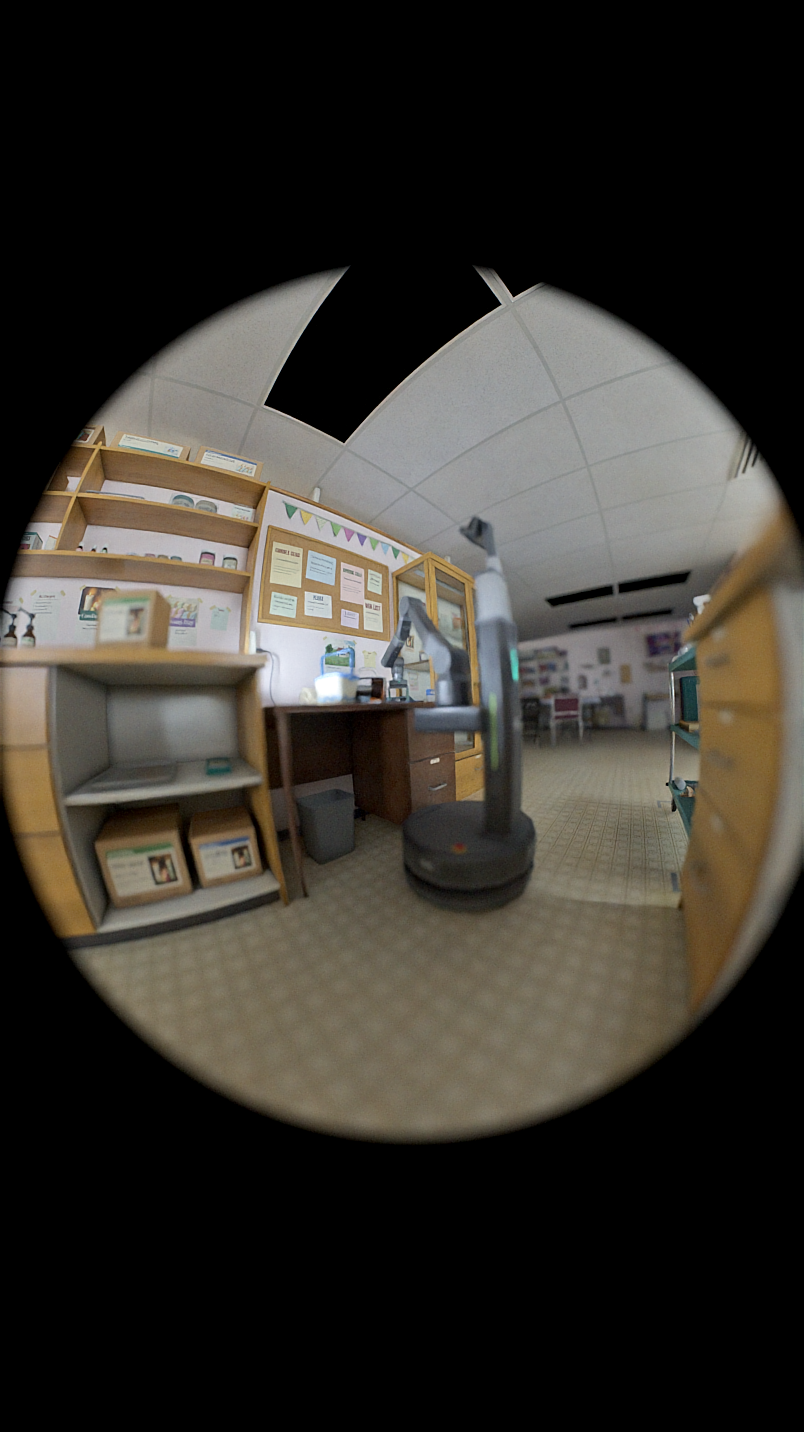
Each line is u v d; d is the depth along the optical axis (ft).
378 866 3.631
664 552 6.659
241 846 2.553
